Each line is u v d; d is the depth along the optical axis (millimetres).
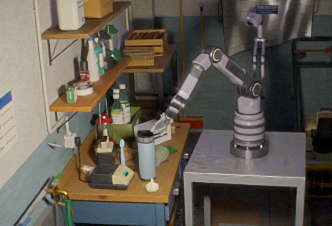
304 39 5038
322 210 4143
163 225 2719
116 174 2734
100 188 2749
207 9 5360
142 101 4204
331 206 4190
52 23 2671
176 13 5417
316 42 5301
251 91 2858
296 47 5346
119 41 4013
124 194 2693
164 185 2762
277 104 5554
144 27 5231
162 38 3801
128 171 2807
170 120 2638
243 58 5459
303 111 5536
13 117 2235
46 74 2602
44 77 2527
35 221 2463
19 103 2298
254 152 2920
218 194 4486
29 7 2388
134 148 3211
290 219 4054
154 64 3609
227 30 5365
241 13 5272
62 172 2787
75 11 2526
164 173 2889
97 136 3387
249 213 4161
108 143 2990
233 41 5365
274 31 5281
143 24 5223
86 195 2717
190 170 2841
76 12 2530
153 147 2761
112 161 2950
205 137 3241
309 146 4513
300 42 5325
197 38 5464
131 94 4283
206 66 2621
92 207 2757
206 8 5358
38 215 2499
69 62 2929
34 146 2460
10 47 2204
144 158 2759
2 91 2136
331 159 4352
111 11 2988
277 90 5509
